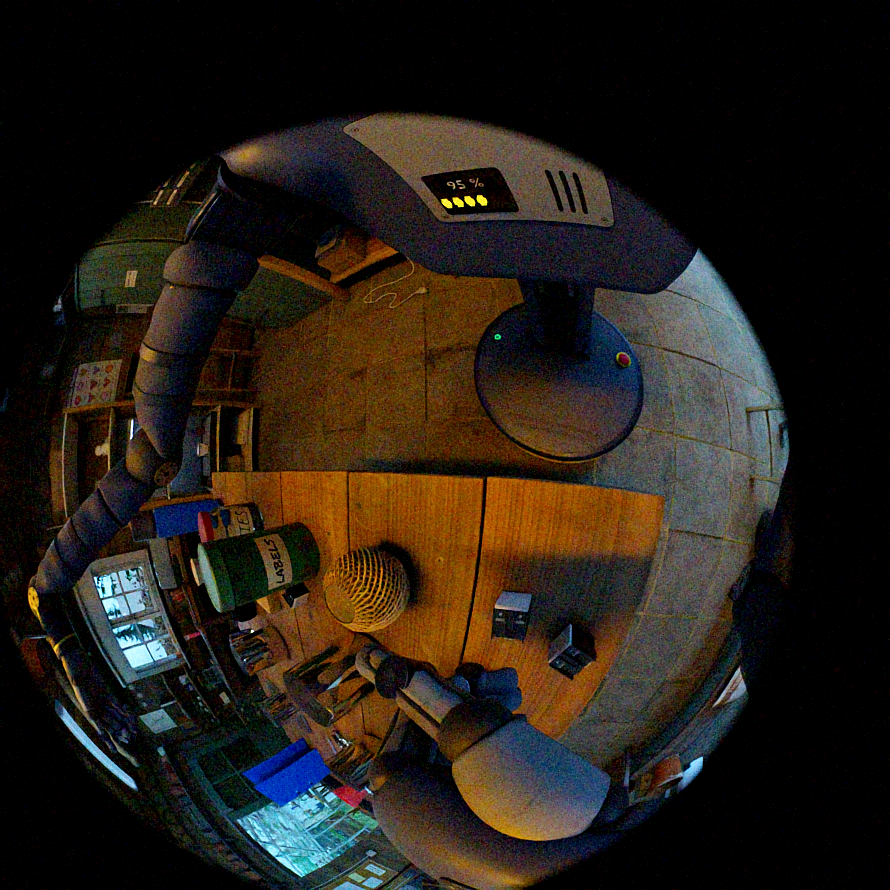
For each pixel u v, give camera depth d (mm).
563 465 766
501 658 195
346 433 1351
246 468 1981
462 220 80
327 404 1412
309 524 328
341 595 195
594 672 140
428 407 1045
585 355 452
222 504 548
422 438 1088
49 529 540
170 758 895
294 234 767
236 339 1850
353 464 1351
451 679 91
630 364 379
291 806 2093
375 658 87
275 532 298
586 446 517
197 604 1499
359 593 189
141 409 163
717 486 345
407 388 1089
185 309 118
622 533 128
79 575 130
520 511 174
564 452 557
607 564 137
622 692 605
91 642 789
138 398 150
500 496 182
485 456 939
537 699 174
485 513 192
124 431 1167
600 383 453
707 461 370
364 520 267
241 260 115
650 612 571
